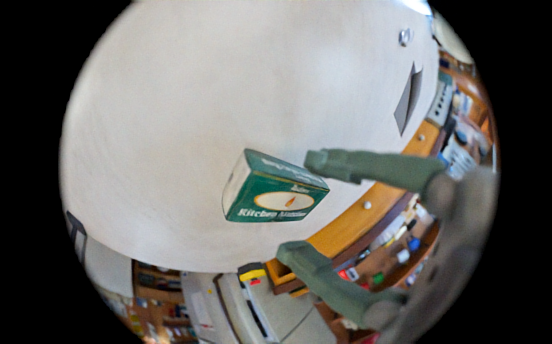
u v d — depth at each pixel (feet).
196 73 0.201
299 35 0.222
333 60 0.296
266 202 0.381
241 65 0.233
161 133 0.235
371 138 0.651
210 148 0.327
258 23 0.175
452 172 1.644
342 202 1.087
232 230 0.623
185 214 0.423
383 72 0.382
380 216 1.537
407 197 1.347
